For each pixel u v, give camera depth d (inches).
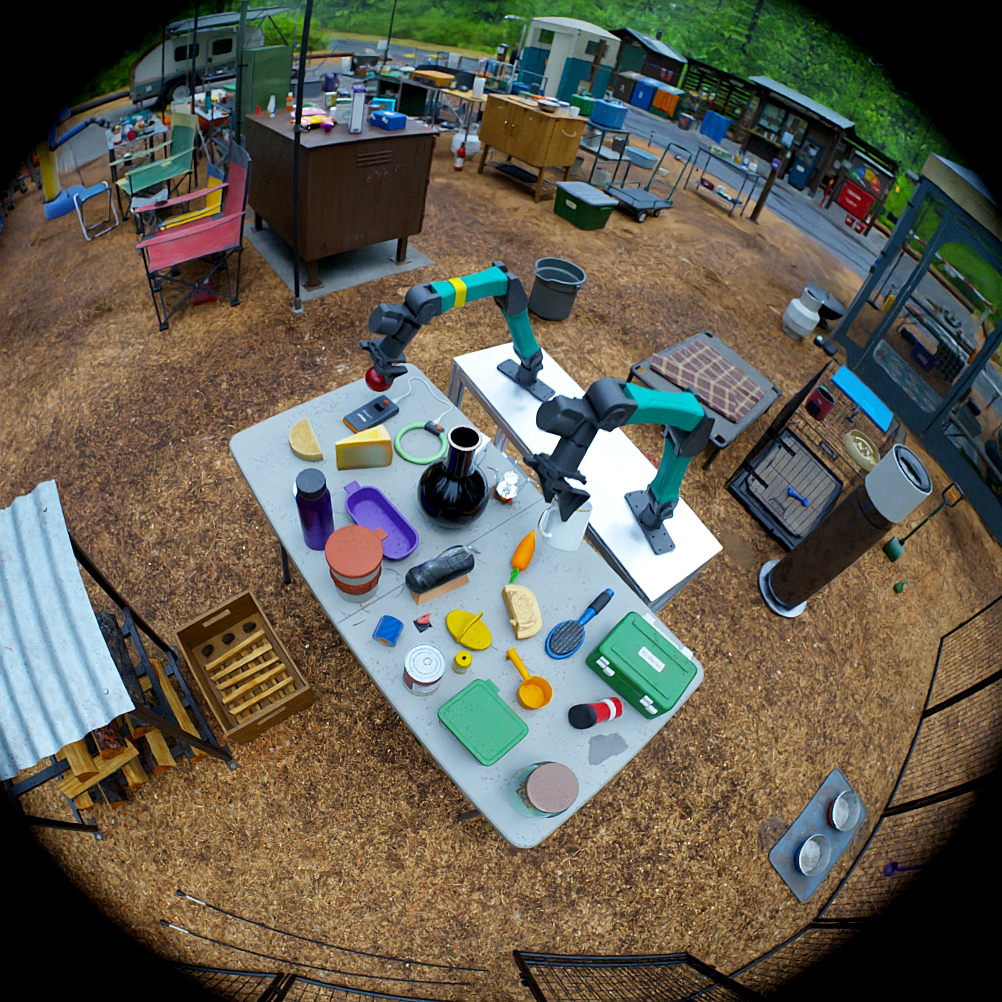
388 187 104.86
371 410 53.78
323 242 105.41
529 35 256.96
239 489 78.89
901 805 56.96
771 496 98.85
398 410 54.97
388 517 47.22
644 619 42.11
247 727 51.93
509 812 33.75
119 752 35.97
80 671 27.34
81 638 28.23
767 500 98.25
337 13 720.03
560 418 34.78
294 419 52.34
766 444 111.81
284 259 121.75
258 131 98.63
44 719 24.21
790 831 58.74
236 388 91.76
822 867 52.69
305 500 38.55
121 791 43.15
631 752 38.13
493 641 42.30
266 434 50.46
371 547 38.61
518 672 41.01
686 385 105.61
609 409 34.53
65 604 28.89
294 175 82.12
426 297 44.18
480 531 48.58
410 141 97.83
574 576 47.54
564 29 236.71
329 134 90.00
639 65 479.21
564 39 243.09
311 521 40.11
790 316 148.53
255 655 60.67
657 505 48.58
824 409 77.17
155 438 81.06
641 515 53.47
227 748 54.97
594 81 260.17
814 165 365.24
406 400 56.89
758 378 115.76
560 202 164.78
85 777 32.61
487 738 34.03
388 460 50.26
